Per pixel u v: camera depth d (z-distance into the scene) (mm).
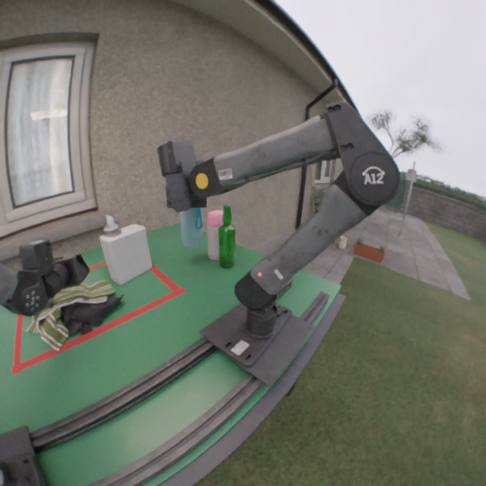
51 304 272
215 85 1197
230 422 241
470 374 653
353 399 865
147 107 928
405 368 970
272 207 2327
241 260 763
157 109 980
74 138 740
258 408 268
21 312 184
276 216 2465
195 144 1287
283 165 234
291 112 2035
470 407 422
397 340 1232
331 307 514
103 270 645
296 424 779
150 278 623
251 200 1980
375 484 332
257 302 333
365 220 4806
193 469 162
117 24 508
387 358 1095
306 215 3250
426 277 2092
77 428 155
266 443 689
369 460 478
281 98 1813
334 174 3947
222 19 890
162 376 287
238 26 993
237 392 271
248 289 333
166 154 320
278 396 289
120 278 562
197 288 588
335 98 2477
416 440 463
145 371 316
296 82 1918
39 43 287
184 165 314
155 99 940
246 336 370
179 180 339
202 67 1052
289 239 272
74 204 881
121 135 889
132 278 608
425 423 533
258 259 774
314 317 440
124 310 470
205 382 312
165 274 651
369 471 418
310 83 2099
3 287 153
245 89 1416
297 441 683
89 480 92
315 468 521
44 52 345
